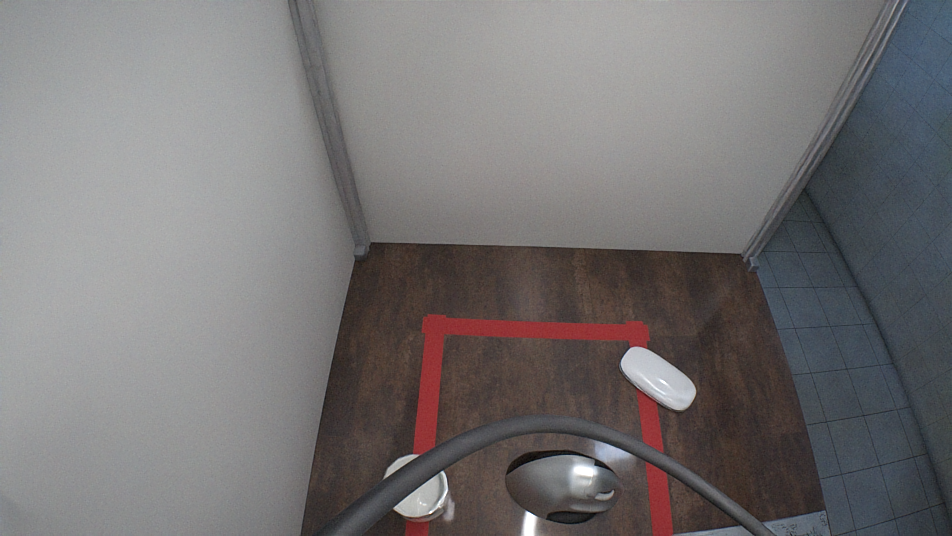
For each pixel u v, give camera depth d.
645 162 0.568
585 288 0.667
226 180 0.324
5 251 0.136
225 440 0.318
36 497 0.139
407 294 0.663
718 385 0.562
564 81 0.483
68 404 0.168
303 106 0.465
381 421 0.544
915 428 1.219
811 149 0.509
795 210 1.938
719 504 0.135
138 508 0.208
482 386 0.574
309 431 0.504
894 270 1.424
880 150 1.479
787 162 0.541
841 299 1.605
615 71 0.467
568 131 0.538
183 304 0.273
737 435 0.515
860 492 1.113
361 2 0.415
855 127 1.621
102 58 0.181
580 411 0.549
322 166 0.540
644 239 0.691
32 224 0.150
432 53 0.463
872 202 1.549
